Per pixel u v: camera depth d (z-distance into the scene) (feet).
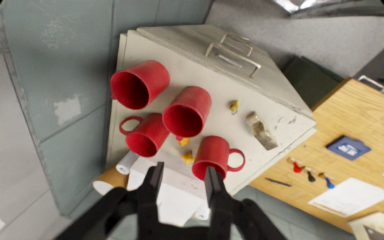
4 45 0.651
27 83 0.814
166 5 1.717
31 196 1.271
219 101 1.189
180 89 1.214
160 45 1.070
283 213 3.148
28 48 0.740
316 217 3.396
